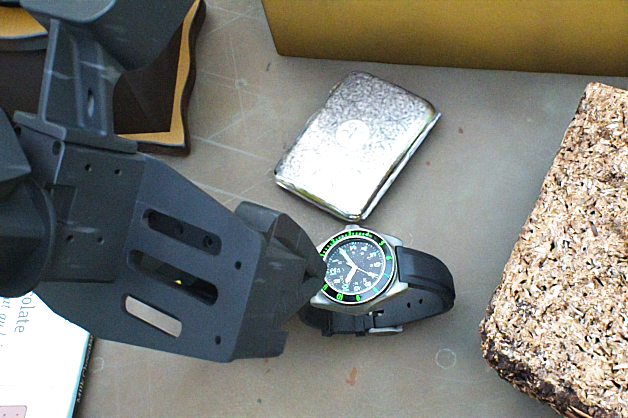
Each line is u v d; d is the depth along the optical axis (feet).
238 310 0.960
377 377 1.617
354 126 1.803
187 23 2.013
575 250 1.417
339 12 1.831
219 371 1.665
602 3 1.675
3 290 1.016
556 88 1.852
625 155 1.464
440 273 1.531
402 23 1.822
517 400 1.563
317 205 1.766
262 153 1.881
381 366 1.625
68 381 1.664
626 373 1.323
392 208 1.775
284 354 1.663
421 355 1.624
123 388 1.678
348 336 1.661
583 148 1.487
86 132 0.999
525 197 1.745
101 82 0.998
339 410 1.598
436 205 1.764
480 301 1.657
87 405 1.672
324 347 1.658
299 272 1.008
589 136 1.491
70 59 1.008
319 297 1.490
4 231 0.948
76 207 1.013
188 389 1.658
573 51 1.799
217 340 0.980
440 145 1.828
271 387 1.636
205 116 1.947
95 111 1.015
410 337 1.643
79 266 1.036
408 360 1.623
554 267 1.407
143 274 1.055
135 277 1.061
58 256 1.012
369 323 1.641
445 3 1.750
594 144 1.485
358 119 1.810
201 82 1.993
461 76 1.901
